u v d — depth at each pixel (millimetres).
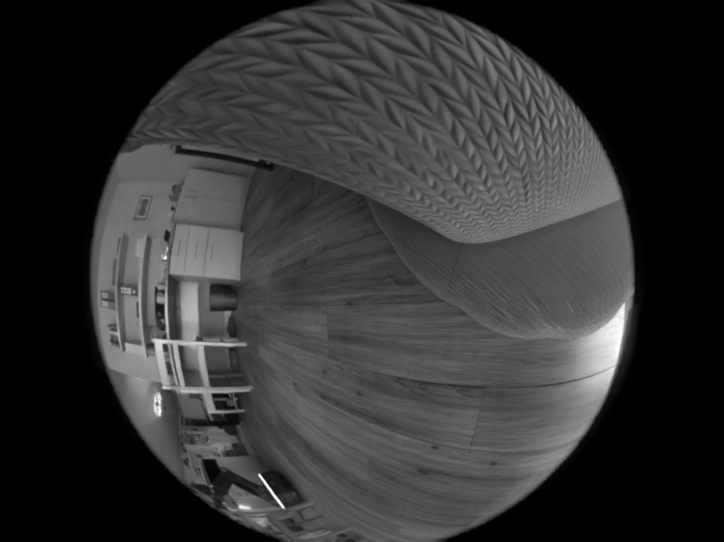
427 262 205
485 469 209
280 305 872
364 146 56
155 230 1294
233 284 1855
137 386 1149
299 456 777
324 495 614
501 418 237
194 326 1568
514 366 248
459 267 174
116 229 747
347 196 590
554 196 69
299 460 783
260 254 1153
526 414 200
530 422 187
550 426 145
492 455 215
